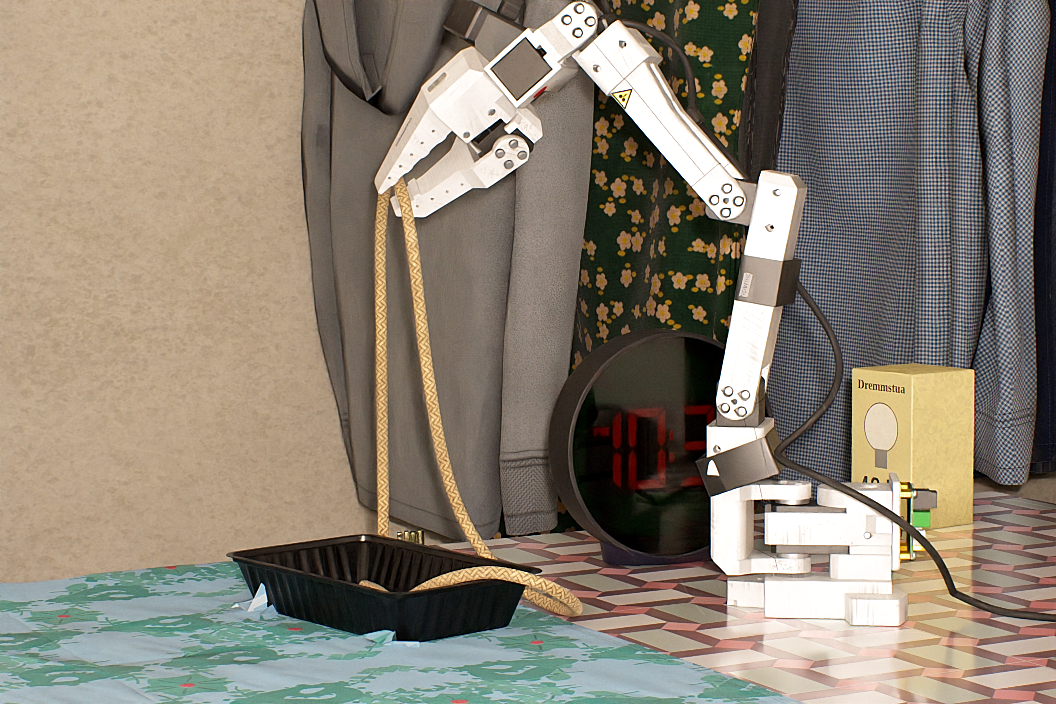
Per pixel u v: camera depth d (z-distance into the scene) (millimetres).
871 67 2259
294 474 2363
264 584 1379
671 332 1522
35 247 2217
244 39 2303
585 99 1878
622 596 1435
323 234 2241
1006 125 2086
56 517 2247
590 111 1892
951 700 1167
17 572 2232
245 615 1375
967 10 2111
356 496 2398
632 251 2128
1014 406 2121
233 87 2301
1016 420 2122
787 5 2098
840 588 1362
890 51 2247
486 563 1373
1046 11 2092
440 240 1979
